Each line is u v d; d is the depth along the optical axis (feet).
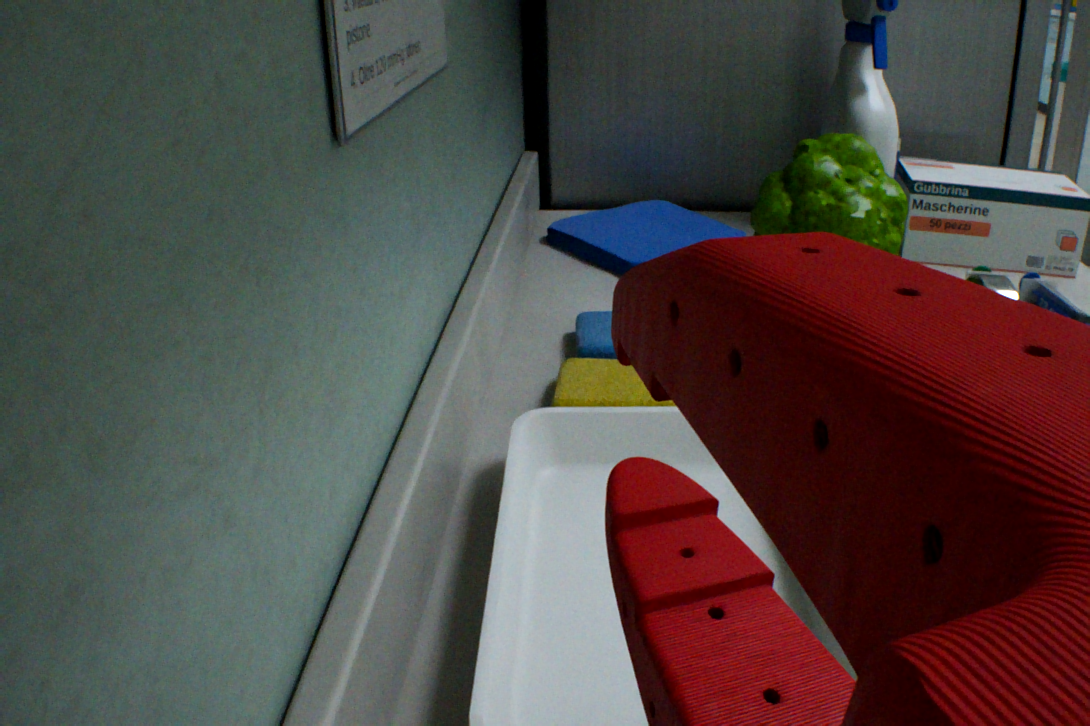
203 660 0.710
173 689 0.652
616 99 3.039
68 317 0.521
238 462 0.799
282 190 0.894
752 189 3.170
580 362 1.927
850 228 2.077
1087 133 9.850
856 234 2.080
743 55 2.925
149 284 0.627
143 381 0.622
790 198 2.154
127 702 0.580
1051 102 2.989
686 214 2.913
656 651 0.232
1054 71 2.933
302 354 0.972
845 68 2.585
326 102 1.019
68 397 0.523
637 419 1.623
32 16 0.455
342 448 1.123
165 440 0.657
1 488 0.451
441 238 1.740
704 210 3.225
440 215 1.724
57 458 0.510
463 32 1.906
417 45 1.404
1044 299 2.272
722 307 0.165
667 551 0.262
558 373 2.035
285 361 0.920
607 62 2.975
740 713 0.211
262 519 0.855
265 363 0.864
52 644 0.494
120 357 0.588
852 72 2.565
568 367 1.908
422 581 1.313
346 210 1.120
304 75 0.938
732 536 0.269
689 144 3.103
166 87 0.632
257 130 0.819
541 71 3.837
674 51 2.938
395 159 1.360
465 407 1.687
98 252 0.554
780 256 0.172
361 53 1.095
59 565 0.508
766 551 1.434
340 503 1.114
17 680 0.455
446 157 1.767
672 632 0.238
